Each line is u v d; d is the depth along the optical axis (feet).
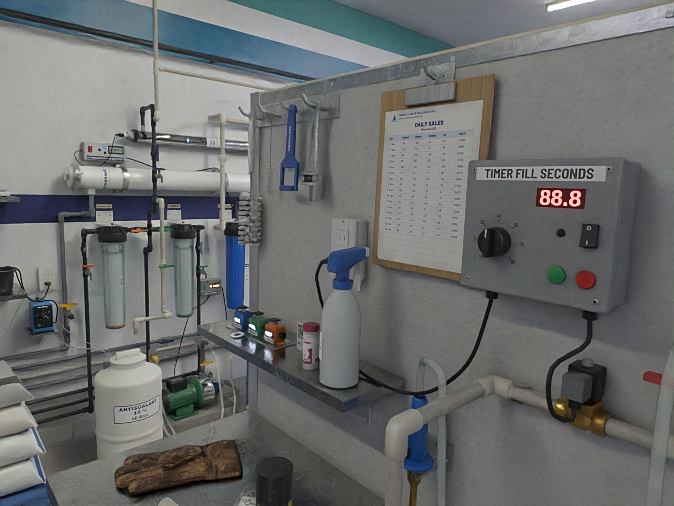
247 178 10.096
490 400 2.529
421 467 2.584
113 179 8.305
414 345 2.891
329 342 2.743
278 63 10.834
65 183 8.280
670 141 1.860
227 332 3.751
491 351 2.504
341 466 3.482
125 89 8.745
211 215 10.191
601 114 2.036
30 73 7.755
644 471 2.006
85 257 8.409
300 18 11.084
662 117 1.874
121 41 8.602
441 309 2.725
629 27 1.932
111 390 7.639
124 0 8.553
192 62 9.512
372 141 3.035
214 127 9.992
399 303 2.958
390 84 2.893
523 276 2.086
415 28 13.477
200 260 10.146
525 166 2.045
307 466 3.518
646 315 1.961
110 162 8.725
